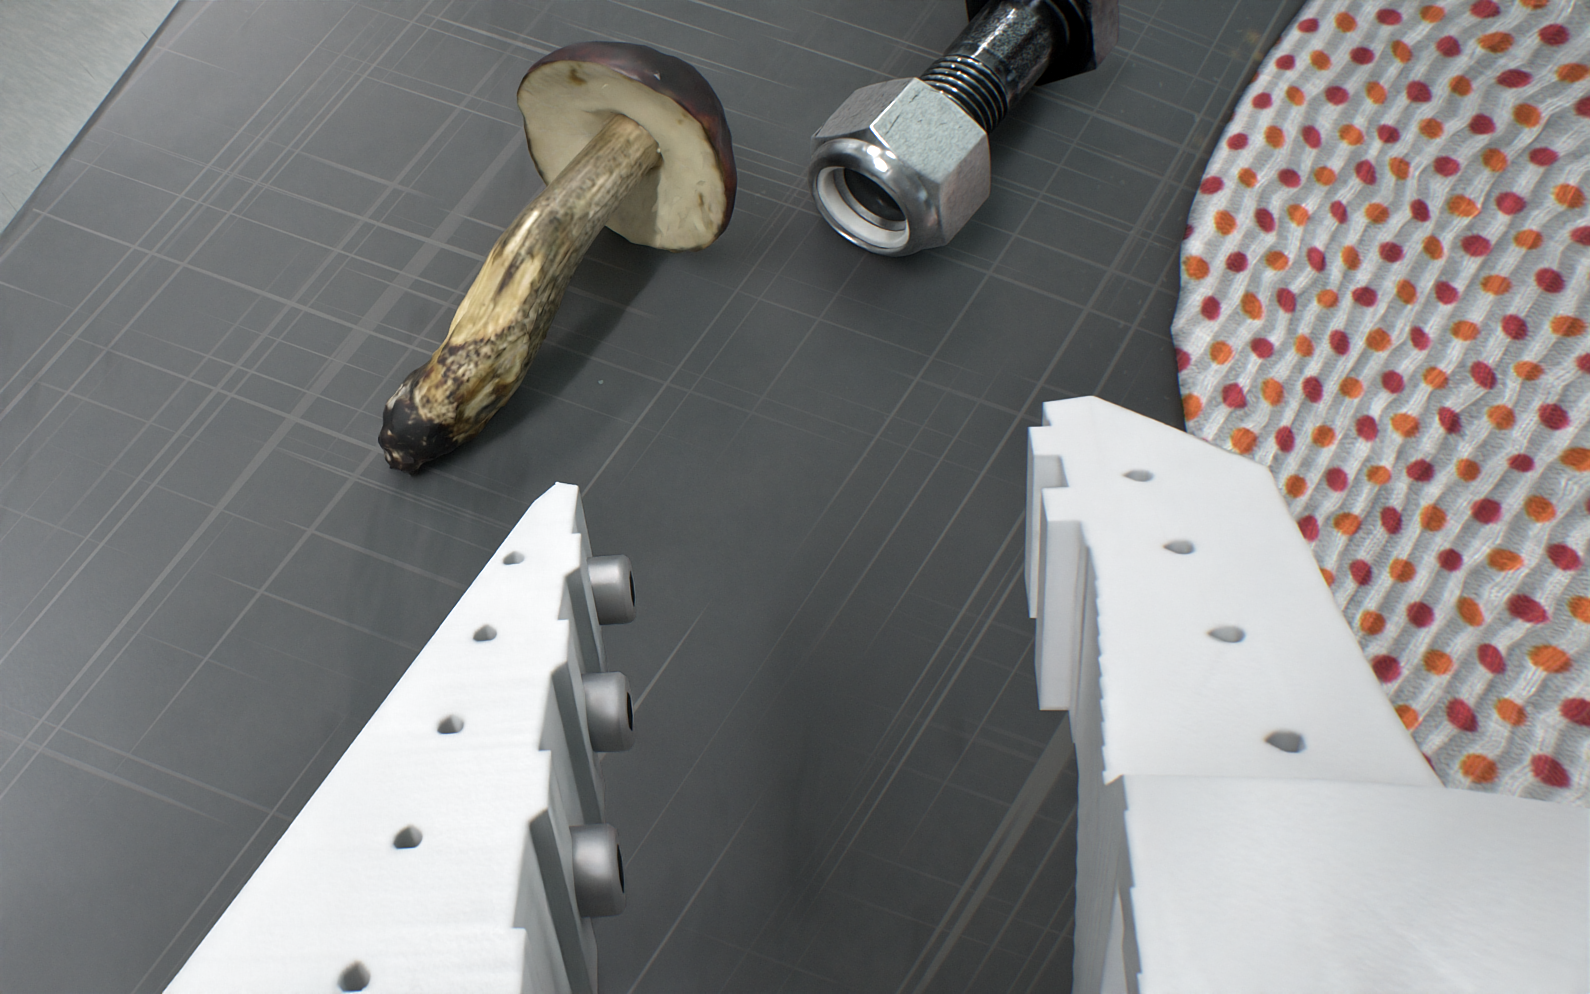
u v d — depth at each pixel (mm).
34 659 172
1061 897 163
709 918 162
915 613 174
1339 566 171
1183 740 66
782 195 193
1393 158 190
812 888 163
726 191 165
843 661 172
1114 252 190
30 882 163
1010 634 173
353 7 202
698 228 175
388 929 68
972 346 185
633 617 107
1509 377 179
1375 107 193
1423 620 169
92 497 178
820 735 169
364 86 198
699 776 167
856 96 183
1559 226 187
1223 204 187
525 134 196
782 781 167
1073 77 199
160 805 166
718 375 184
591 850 82
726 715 170
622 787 167
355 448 181
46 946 161
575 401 183
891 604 174
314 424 182
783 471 180
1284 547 78
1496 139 191
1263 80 196
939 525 177
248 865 164
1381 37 197
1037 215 192
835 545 177
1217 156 192
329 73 199
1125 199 193
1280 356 180
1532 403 178
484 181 193
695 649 172
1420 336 181
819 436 181
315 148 195
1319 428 177
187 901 163
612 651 172
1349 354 180
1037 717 170
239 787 167
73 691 171
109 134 195
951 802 166
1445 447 176
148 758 168
